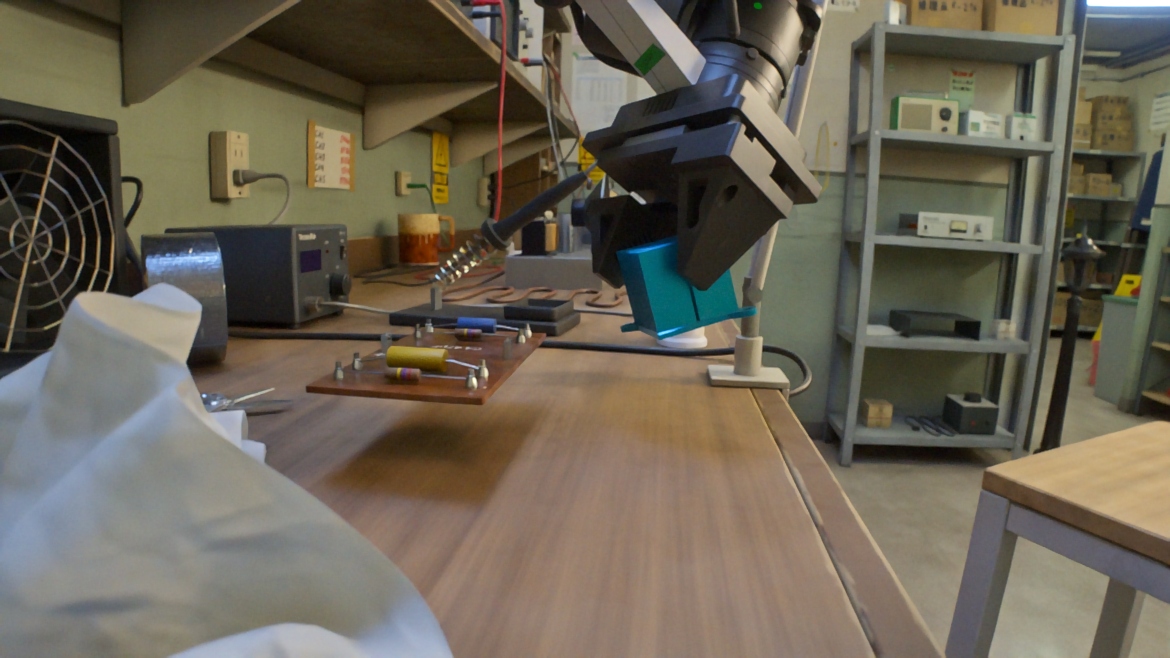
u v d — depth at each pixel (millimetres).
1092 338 5261
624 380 434
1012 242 2347
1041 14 1958
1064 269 1942
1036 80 2207
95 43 568
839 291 2449
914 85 2297
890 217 2404
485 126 1689
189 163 724
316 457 281
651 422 347
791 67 320
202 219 758
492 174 2160
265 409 345
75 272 386
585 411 363
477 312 629
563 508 242
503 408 365
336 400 368
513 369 279
